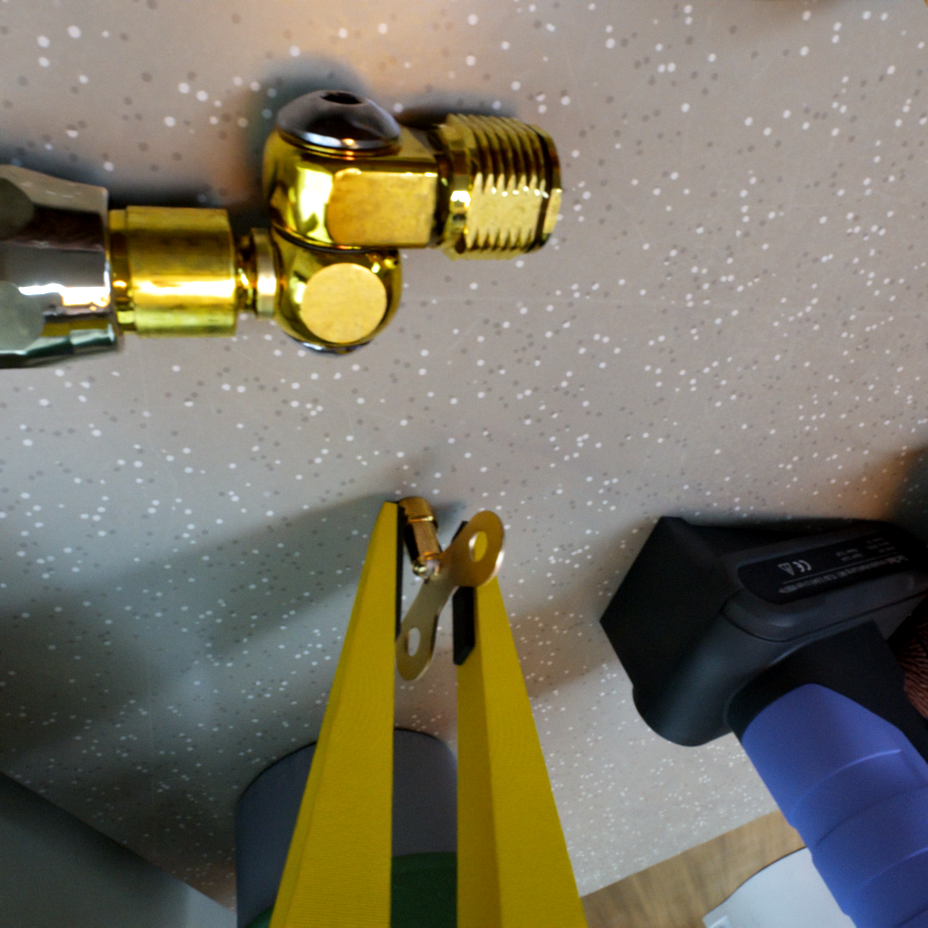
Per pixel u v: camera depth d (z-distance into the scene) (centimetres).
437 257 14.6
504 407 17.2
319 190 11.0
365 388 15.9
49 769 20.4
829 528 23.5
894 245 17.4
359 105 11.1
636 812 32.2
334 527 18.0
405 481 17.7
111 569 17.0
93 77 11.3
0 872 21.0
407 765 22.6
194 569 17.6
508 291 15.4
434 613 16.7
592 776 29.1
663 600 20.6
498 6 12.2
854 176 16.0
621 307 16.4
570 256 15.3
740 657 18.7
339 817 12.2
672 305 16.7
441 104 12.9
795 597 19.2
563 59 13.0
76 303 10.7
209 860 25.4
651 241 15.6
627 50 13.2
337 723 13.3
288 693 21.2
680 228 15.6
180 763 21.8
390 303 12.5
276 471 16.6
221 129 12.2
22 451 14.7
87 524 16.1
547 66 13.0
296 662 20.5
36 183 10.6
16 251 10.2
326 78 12.2
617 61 13.3
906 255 17.7
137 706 19.9
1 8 10.6
